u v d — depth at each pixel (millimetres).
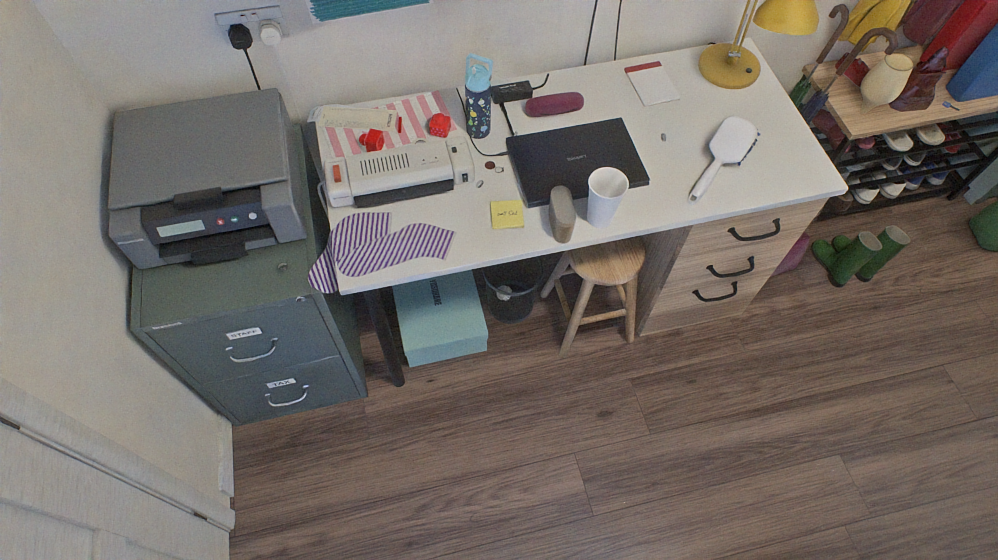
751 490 1980
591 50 1864
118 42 1503
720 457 2030
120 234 1406
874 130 1982
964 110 2027
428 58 1748
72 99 1466
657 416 2094
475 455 2024
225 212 1449
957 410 2118
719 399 2126
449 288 2167
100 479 1262
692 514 1943
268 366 1762
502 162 1659
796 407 2115
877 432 2077
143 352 1559
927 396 2141
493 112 1747
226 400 1880
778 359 2200
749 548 1897
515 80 1810
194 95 1672
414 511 1937
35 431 1082
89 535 1215
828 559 1886
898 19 1883
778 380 2162
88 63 1530
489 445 2040
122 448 1337
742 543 1904
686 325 2227
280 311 1536
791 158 1675
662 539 1906
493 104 1762
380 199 1558
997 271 2388
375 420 2077
